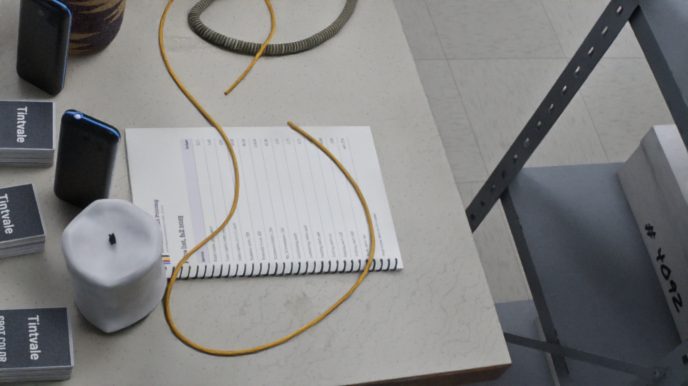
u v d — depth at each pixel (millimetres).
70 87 930
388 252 893
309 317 858
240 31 986
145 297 808
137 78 944
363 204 909
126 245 781
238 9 999
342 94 968
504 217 2100
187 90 946
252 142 925
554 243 1379
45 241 843
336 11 1016
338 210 905
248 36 985
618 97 2305
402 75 990
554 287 1347
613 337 1324
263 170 914
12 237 825
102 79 938
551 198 1413
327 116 954
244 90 954
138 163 899
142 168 898
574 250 1379
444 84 2239
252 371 829
